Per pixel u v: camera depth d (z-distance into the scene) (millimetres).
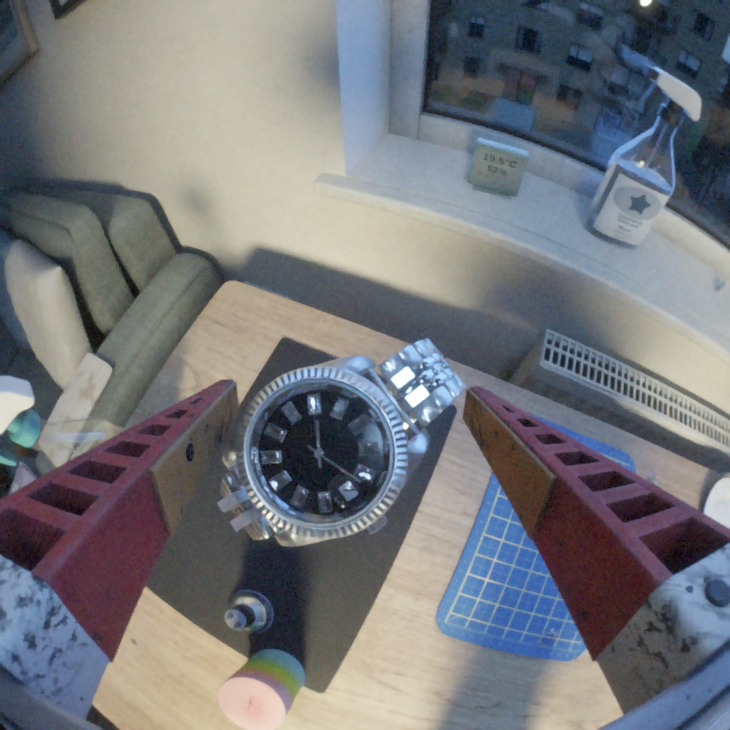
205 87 403
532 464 59
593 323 499
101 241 598
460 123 486
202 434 70
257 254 760
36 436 205
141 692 248
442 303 641
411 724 254
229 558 355
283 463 78
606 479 51
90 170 707
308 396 81
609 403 486
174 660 283
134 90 429
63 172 765
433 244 531
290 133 447
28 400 190
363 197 465
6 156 805
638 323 446
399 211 461
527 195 468
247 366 479
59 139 615
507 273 510
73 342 638
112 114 496
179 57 355
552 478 52
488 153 416
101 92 441
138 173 653
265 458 77
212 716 247
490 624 314
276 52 328
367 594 339
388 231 549
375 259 619
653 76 207
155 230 717
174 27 302
